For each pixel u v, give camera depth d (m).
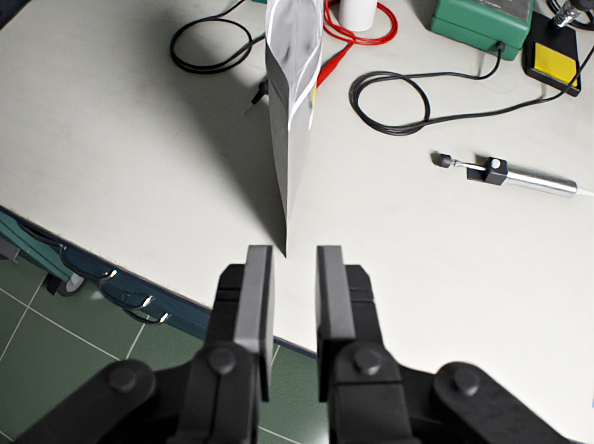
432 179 0.444
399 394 0.073
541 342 0.368
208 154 0.451
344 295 0.098
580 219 0.428
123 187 0.431
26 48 0.531
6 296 1.271
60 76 0.503
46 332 1.228
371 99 0.490
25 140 0.458
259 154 0.452
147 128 0.465
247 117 0.474
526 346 0.367
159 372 0.083
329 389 0.087
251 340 0.087
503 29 0.485
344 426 0.068
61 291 1.201
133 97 0.485
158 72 0.504
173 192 0.430
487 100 0.498
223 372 0.078
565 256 0.408
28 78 0.503
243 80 0.498
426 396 0.078
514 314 0.381
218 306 0.100
